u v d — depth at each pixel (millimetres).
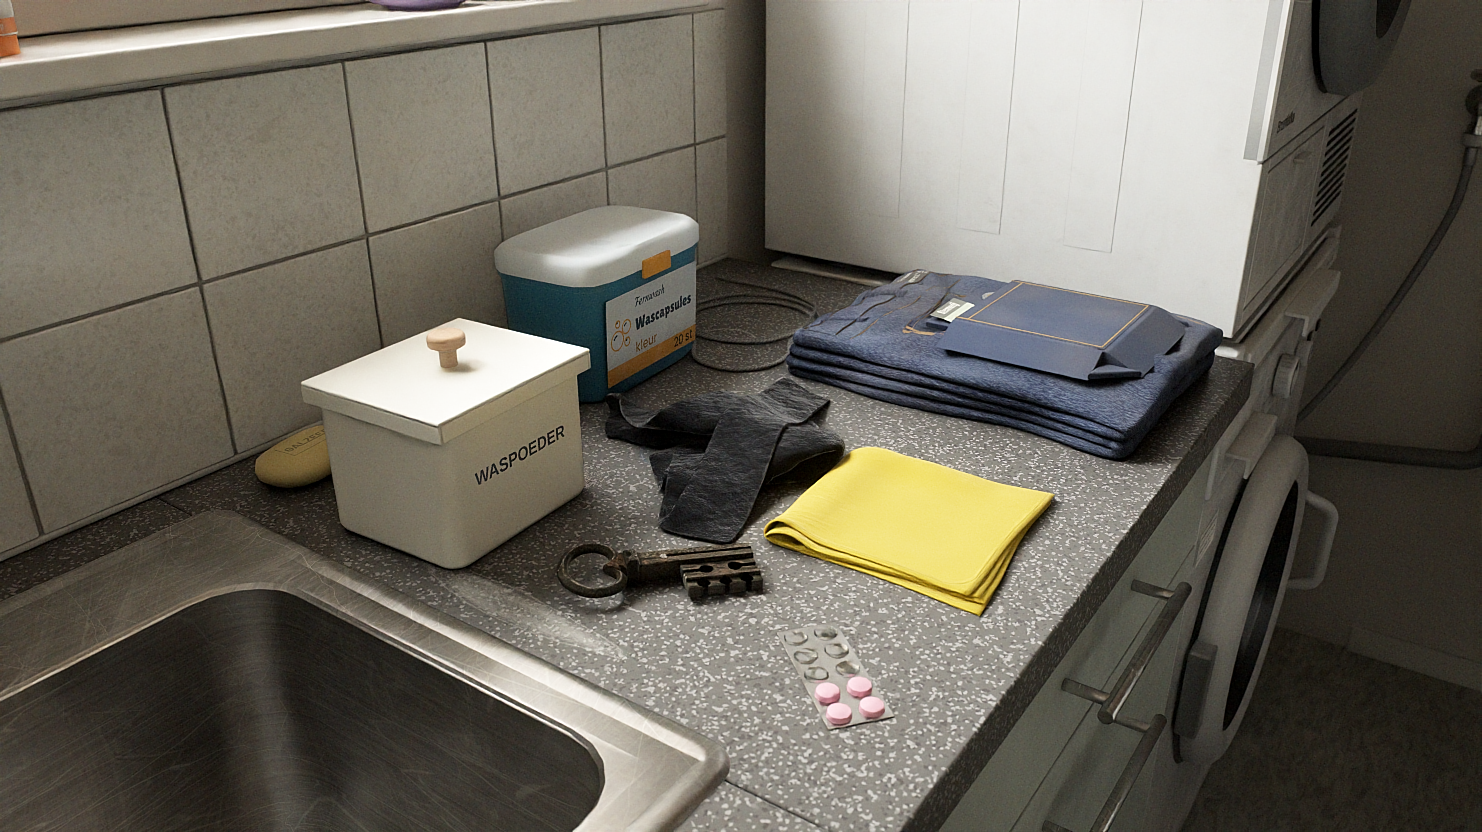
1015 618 701
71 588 731
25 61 670
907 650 673
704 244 1352
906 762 586
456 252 1037
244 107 834
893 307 1076
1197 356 991
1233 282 1087
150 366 821
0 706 633
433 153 989
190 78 804
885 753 592
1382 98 1815
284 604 738
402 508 752
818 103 1279
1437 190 1815
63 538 793
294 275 903
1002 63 1142
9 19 691
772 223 1372
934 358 991
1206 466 1114
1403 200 1848
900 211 1267
